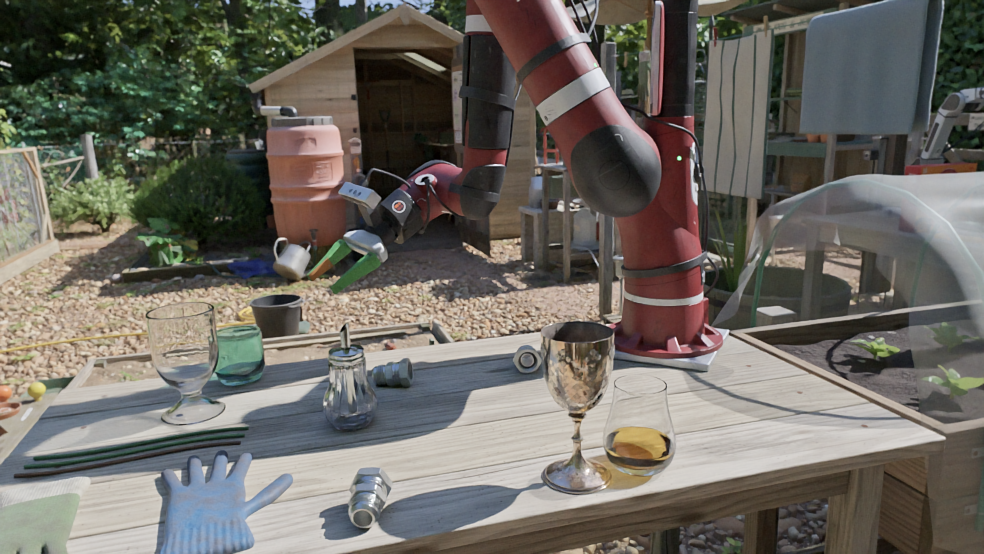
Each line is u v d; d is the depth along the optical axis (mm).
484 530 730
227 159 7293
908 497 1041
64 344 3922
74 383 2980
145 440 949
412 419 985
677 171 1146
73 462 888
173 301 4823
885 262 4307
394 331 3596
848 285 3077
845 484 927
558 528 816
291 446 916
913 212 2257
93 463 890
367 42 6013
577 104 956
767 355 1196
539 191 5498
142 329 4155
